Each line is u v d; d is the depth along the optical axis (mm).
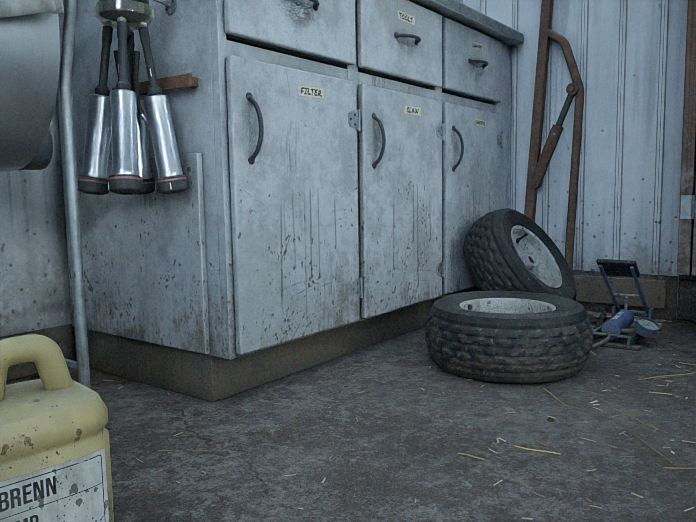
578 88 2039
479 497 863
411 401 1262
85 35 1407
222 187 1186
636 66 1996
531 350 1323
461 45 1881
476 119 1987
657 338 1754
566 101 2064
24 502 537
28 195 1489
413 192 1702
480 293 1639
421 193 1736
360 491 886
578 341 1360
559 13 2122
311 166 1356
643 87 1989
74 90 1454
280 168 1278
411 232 1704
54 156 1535
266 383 1397
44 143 1112
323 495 876
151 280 1324
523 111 2228
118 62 1111
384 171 1583
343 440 1069
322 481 913
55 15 978
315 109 1357
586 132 2107
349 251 1482
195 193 1213
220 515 826
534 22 2175
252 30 1197
